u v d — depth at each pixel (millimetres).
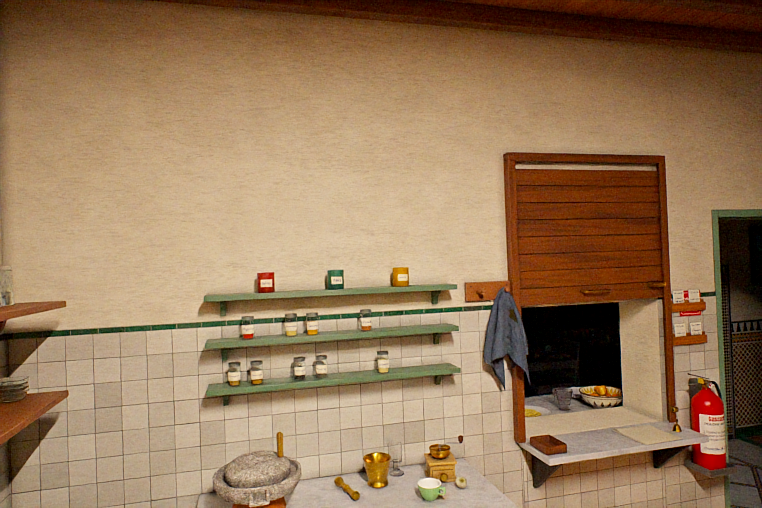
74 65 2089
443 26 2495
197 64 2208
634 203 2709
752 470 4312
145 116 2151
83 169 2089
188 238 2183
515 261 2508
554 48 2646
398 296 2408
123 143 2128
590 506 2636
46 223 2051
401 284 2300
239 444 2213
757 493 3901
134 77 2144
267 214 2267
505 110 2568
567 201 2608
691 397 2806
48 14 2069
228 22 2244
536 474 2520
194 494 2164
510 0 2285
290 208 2293
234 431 2209
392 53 2427
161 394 2140
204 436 2179
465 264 2496
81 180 2086
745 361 5232
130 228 2127
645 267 2717
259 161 2263
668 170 2806
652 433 2550
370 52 2401
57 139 2067
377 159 2398
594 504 2642
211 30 2225
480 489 2120
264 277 2151
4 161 2019
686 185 2834
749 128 2953
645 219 2724
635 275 2700
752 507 3692
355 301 2357
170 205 2168
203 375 2183
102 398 2085
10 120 2028
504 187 2554
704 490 2815
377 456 2260
